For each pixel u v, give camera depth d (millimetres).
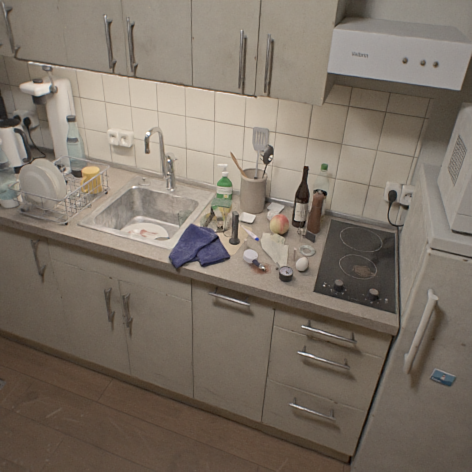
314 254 1620
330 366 1552
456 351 1293
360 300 1404
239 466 1849
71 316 1948
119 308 1801
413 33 1188
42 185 1638
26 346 2327
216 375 1802
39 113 2162
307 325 1455
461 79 1128
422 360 1352
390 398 1478
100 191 1884
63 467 1799
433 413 1445
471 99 1493
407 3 1419
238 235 1694
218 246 1591
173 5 1356
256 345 1630
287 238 1702
